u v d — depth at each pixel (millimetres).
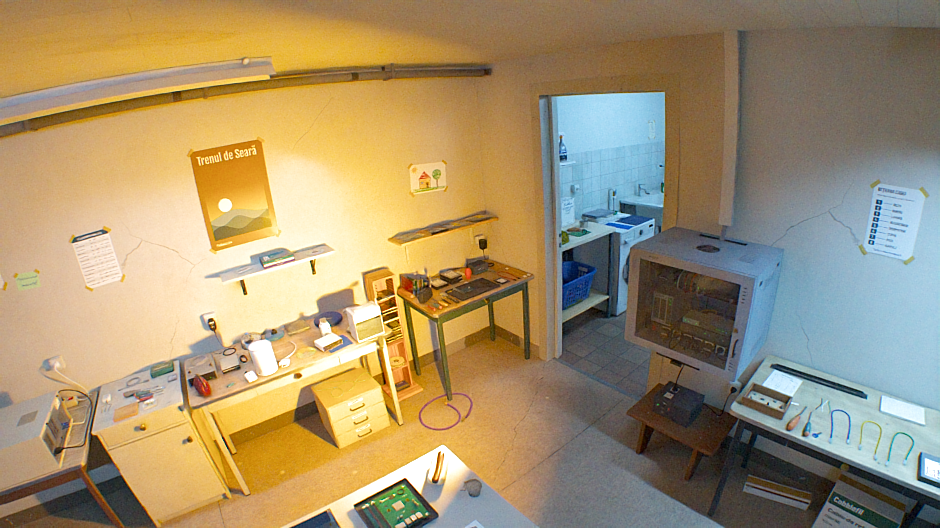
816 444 1263
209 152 2055
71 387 1737
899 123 1190
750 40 1565
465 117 3097
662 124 4915
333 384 2599
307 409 2766
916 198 1204
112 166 1734
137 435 1650
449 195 3165
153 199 1911
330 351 2249
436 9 1251
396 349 3057
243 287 2309
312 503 2041
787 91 1513
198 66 1435
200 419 2173
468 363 3368
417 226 3048
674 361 1861
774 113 1588
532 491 2096
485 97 3051
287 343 2350
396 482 1334
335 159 2550
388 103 2687
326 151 2500
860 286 1459
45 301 1603
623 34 1838
